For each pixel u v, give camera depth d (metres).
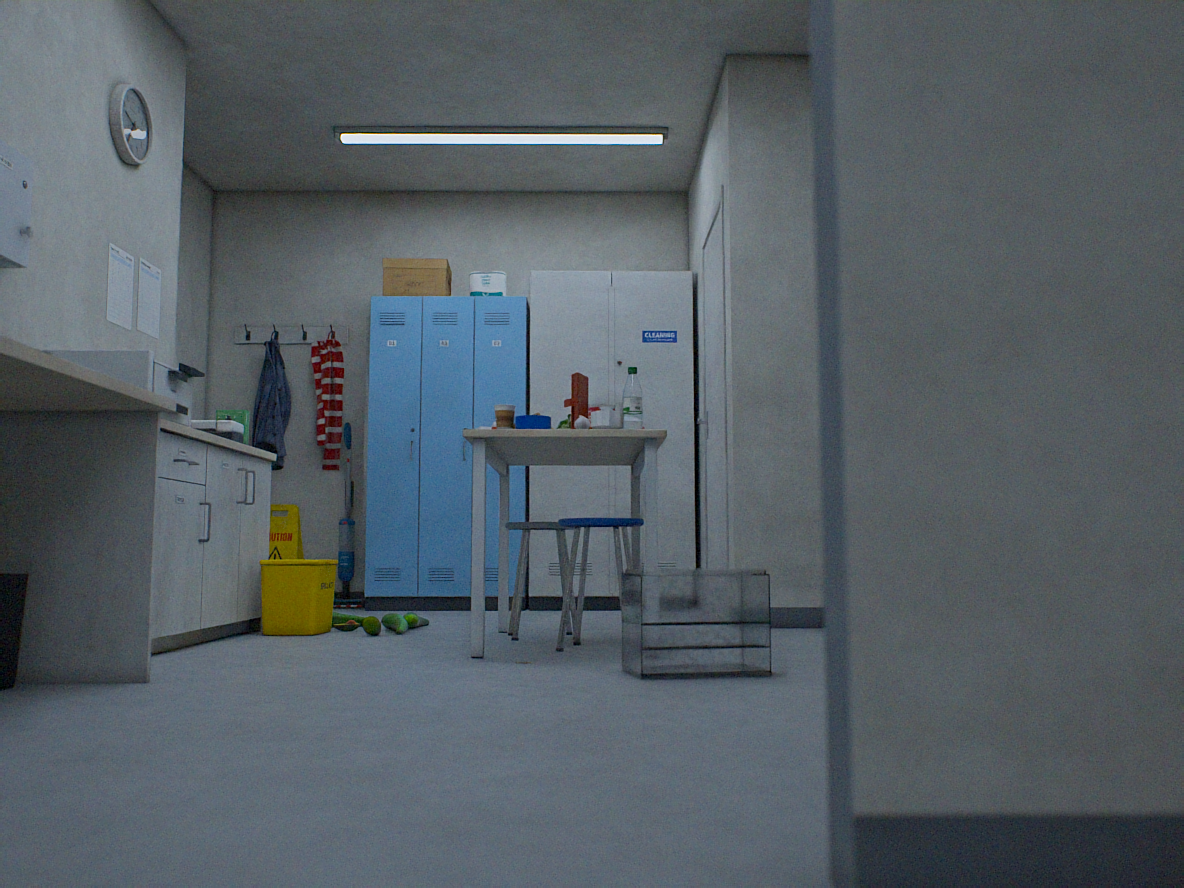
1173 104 1.019
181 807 1.339
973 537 0.974
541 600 5.763
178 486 3.384
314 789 1.439
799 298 4.572
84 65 3.671
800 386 4.532
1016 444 0.983
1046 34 1.025
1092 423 0.986
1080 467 0.981
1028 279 0.999
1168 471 0.982
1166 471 0.982
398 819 1.278
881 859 0.942
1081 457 0.982
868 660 0.961
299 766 1.593
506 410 3.329
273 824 1.255
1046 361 0.991
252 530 4.135
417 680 2.653
